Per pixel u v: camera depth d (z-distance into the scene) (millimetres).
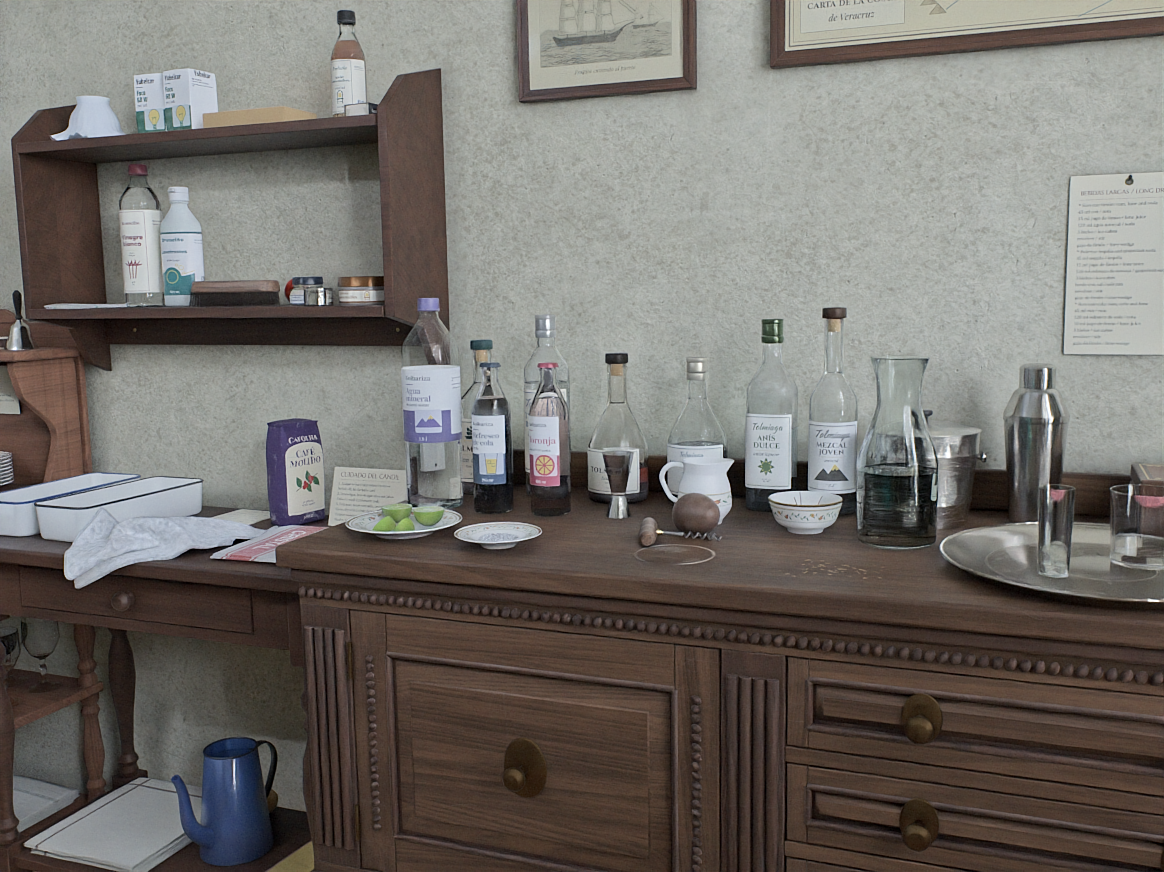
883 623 1180
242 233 2070
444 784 1433
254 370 2100
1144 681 1104
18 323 2153
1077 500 1560
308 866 1898
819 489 1588
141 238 2015
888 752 1215
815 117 1664
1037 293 1583
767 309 1728
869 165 1645
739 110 1704
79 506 1963
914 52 1581
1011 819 1175
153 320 2153
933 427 1490
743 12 1683
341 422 2044
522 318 1883
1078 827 1150
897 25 1592
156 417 2202
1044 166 1559
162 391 2188
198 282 1938
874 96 1630
